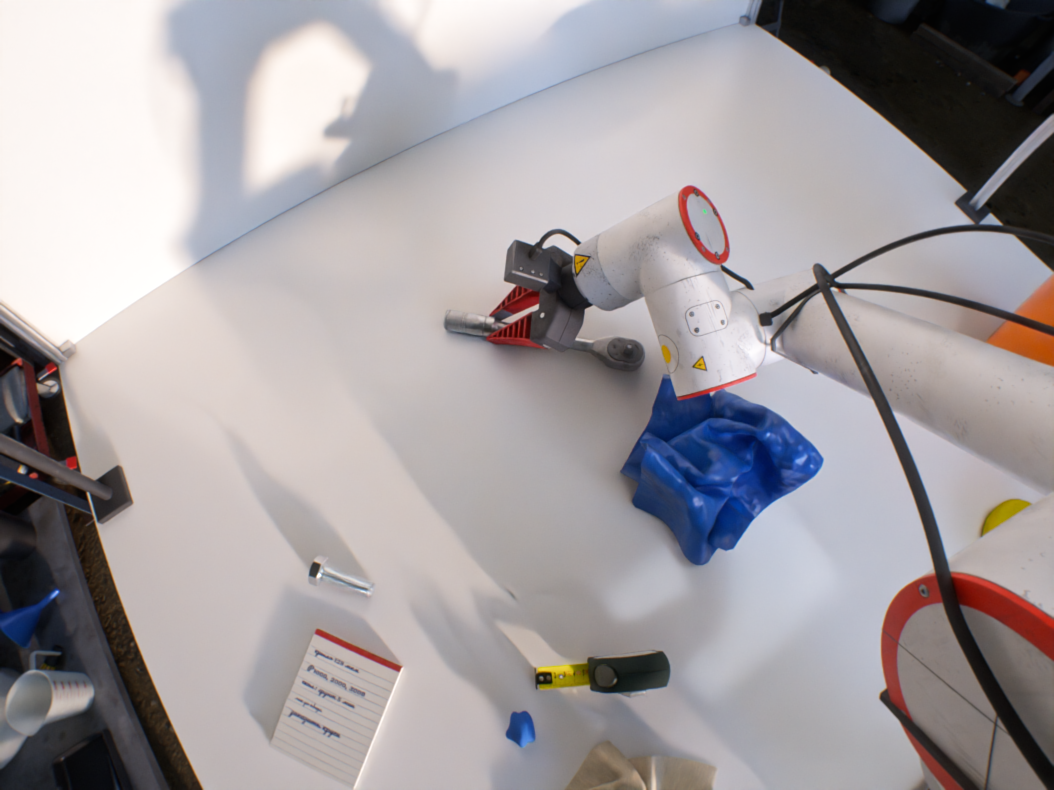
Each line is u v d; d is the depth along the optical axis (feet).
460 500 2.129
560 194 2.769
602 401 2.291
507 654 1.887
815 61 7.149
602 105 3.074
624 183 2.799
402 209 2.748
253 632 1.912
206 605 1.950
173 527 2.081
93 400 2.333
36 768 3.042
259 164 2.447
